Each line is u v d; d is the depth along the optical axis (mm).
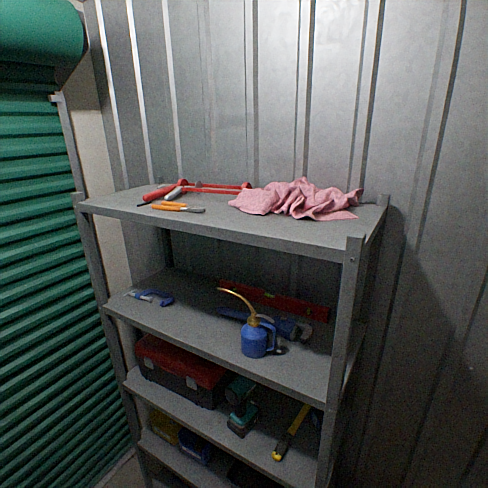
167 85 1124
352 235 533
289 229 663
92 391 1552
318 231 646
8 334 1156
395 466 1196
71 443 1500
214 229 696
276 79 921
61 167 1217
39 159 1154
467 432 986
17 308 1175
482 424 949
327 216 736
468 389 936
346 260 552
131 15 1109
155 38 1094
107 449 1713
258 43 911
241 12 904
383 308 995
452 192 784
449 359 925
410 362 1010
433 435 1057
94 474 1660
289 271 1137
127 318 1050
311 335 919
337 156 906
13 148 1064
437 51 698
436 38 692
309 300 1139
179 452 1381
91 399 1569
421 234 855
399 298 944
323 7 790
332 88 848
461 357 915
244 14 895
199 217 767
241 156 1079
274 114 963
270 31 881
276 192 786
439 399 987
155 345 1228
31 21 853
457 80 700
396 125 798
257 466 948
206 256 1344
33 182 1151
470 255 811
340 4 768
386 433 1163
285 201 799
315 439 1022
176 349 1206
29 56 920
